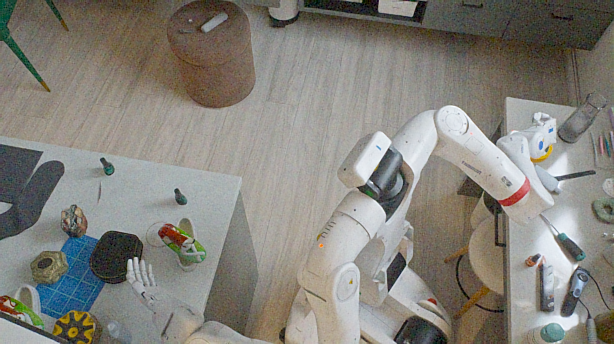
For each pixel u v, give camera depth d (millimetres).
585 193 1649
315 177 2530
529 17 2547
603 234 1552
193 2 2539
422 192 2493
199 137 2648
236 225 1592
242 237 1726
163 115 2720
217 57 2381
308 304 1859
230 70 2503
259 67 2906
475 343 2121
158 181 1529
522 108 1829
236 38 2412
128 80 2844
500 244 1628
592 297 1470
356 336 1025
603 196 1644
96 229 1445
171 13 3128
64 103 2754
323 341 1025
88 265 1386
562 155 1725
